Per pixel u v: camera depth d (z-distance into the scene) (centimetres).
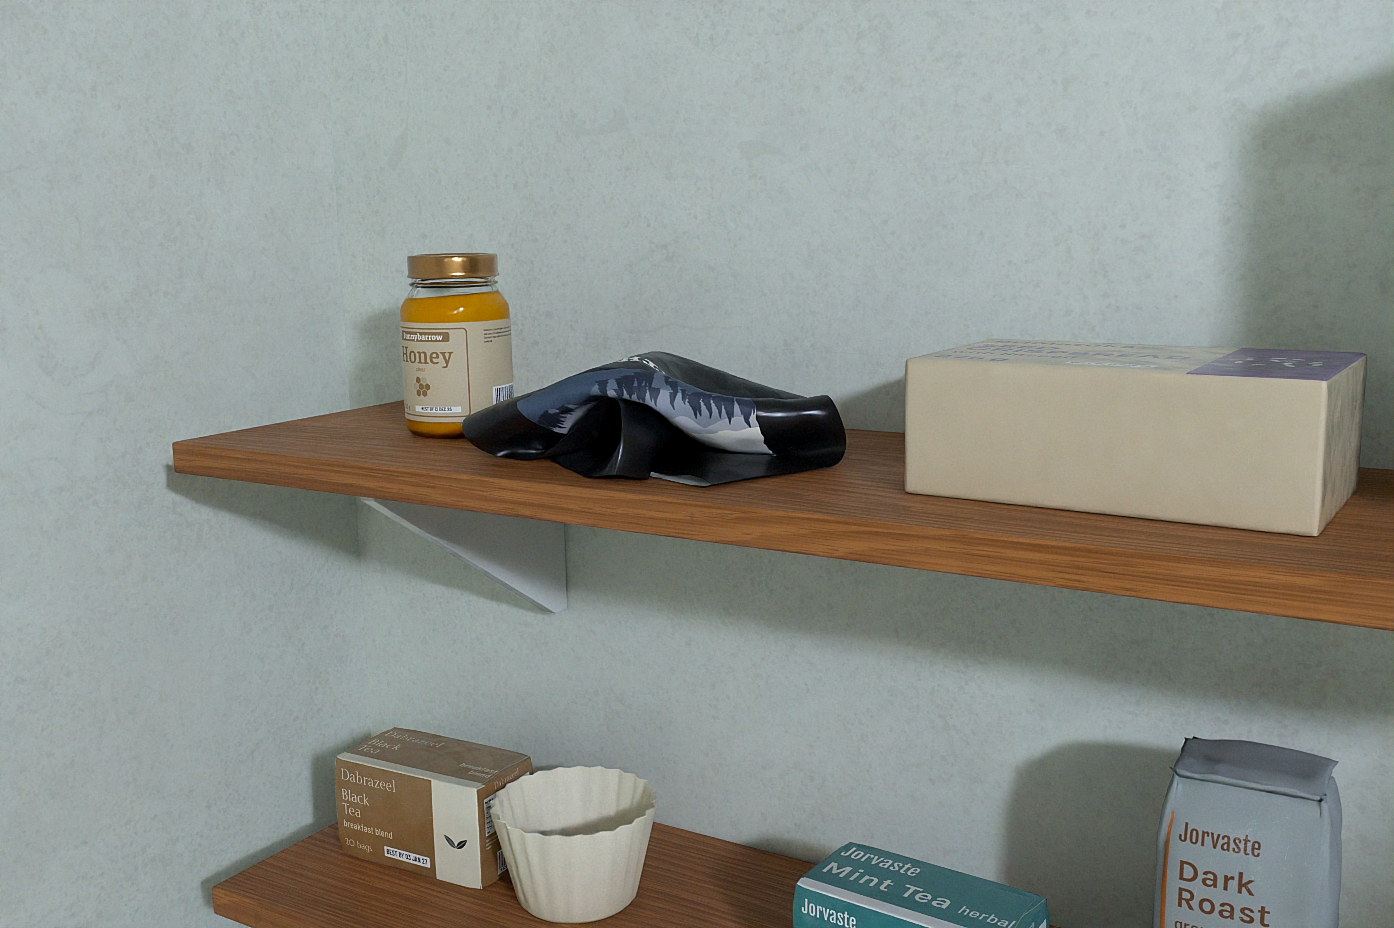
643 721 98.0
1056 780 82.2
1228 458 57.1
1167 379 57.9
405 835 91.1
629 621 97.2
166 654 95.3
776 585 90.3
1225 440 57.0
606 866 83.4
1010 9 76.0
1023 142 76.9
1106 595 78.7
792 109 84.0
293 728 106.0
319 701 108.1
